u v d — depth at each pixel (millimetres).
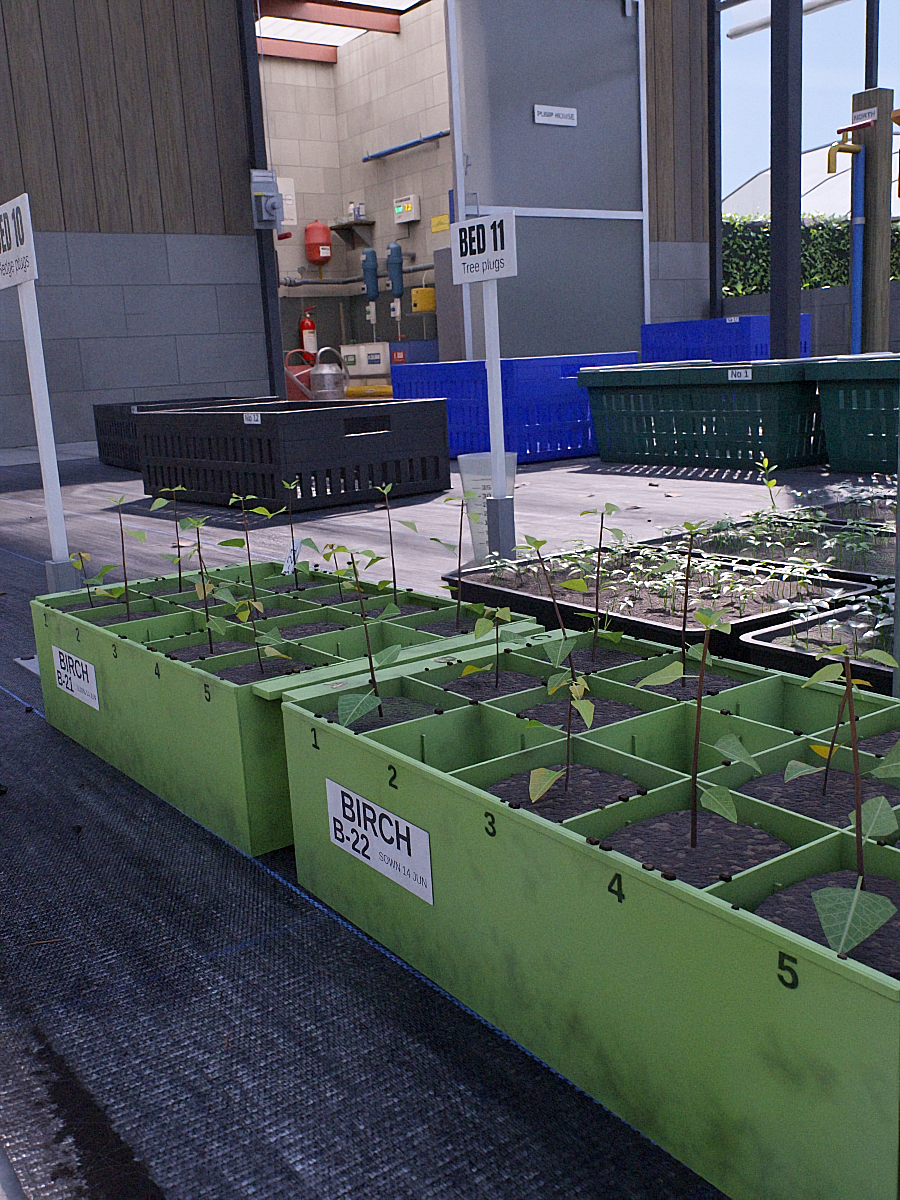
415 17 9220
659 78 6829
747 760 391
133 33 5030
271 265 5409
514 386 2807
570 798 457
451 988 491
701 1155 374
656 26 6762
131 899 598
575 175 6559
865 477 2203
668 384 2551
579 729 540
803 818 409
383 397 9296
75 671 838
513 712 580
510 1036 458
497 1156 391
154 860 644
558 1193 372
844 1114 321
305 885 599
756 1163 354
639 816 439
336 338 10691
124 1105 427
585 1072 420
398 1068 442
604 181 6689
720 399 2465
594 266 6730
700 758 546
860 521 1267
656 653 635
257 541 1826
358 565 1557
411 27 9283
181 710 687
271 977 513
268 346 5488
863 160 2866
